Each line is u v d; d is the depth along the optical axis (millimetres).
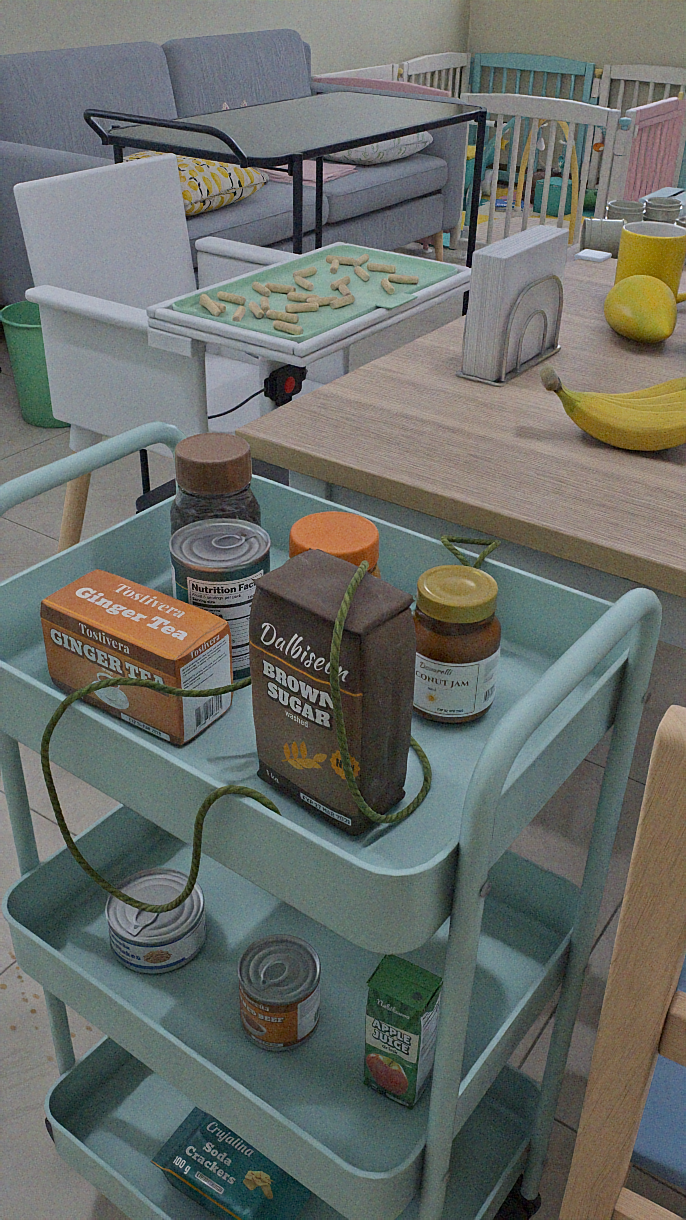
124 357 1368
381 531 892
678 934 510
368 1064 823
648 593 678
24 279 3068
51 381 1471
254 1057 862
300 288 1370
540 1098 998
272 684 654
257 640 647
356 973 933
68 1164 1069
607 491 901
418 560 881
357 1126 815
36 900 948
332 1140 805
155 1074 1159
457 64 5237
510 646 858
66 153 2855
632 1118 625
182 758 738
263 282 1389
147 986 917
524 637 848
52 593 837
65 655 770
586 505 878
